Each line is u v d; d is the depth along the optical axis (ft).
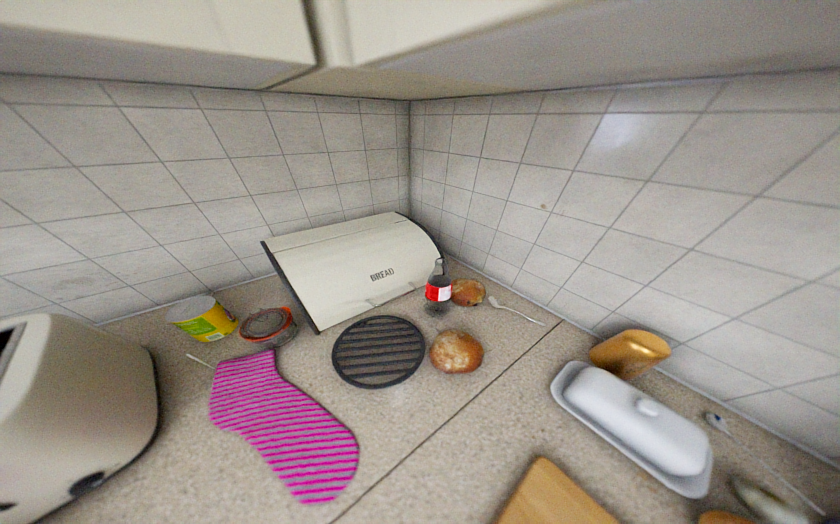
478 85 1.079
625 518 0.869
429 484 0.943
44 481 0.772
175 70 0.837
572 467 0.996
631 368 1.257
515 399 1.237
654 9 0.339
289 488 0.921
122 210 1.356
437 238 2.560
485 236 1.986
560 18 0.376
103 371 1.018
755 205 0.858
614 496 0.920
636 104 0.967
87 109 1.083
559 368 1.396
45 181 1.140
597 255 1.363
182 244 1.631
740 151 0.828
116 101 1.115
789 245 0.842
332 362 1.360
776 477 0.976
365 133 1.884
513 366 1.404
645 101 0.944
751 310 0.990
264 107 1.434
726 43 0.476
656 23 0.387
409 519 0.860
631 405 1.065
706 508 0.895
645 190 1.070
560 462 1.010
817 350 0.904
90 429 0.842
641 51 0.537
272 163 1.641
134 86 1.118
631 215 1.152
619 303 1.394
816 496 0.928
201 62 0.709
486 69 0.746
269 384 1.265
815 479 0.972
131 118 1.171
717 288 1.038
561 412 1.184
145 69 0.828
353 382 1.257
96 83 1.056
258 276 2.125
